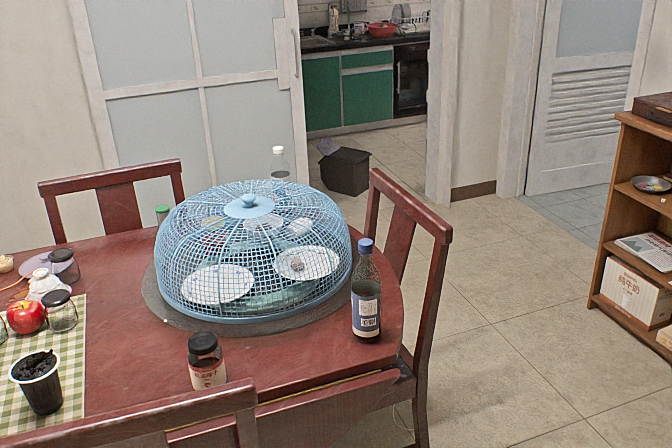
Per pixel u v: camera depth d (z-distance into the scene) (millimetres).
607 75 3489
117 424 930
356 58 4578
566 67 3373
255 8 2734
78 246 1771
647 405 2121
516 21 3221
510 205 3611
